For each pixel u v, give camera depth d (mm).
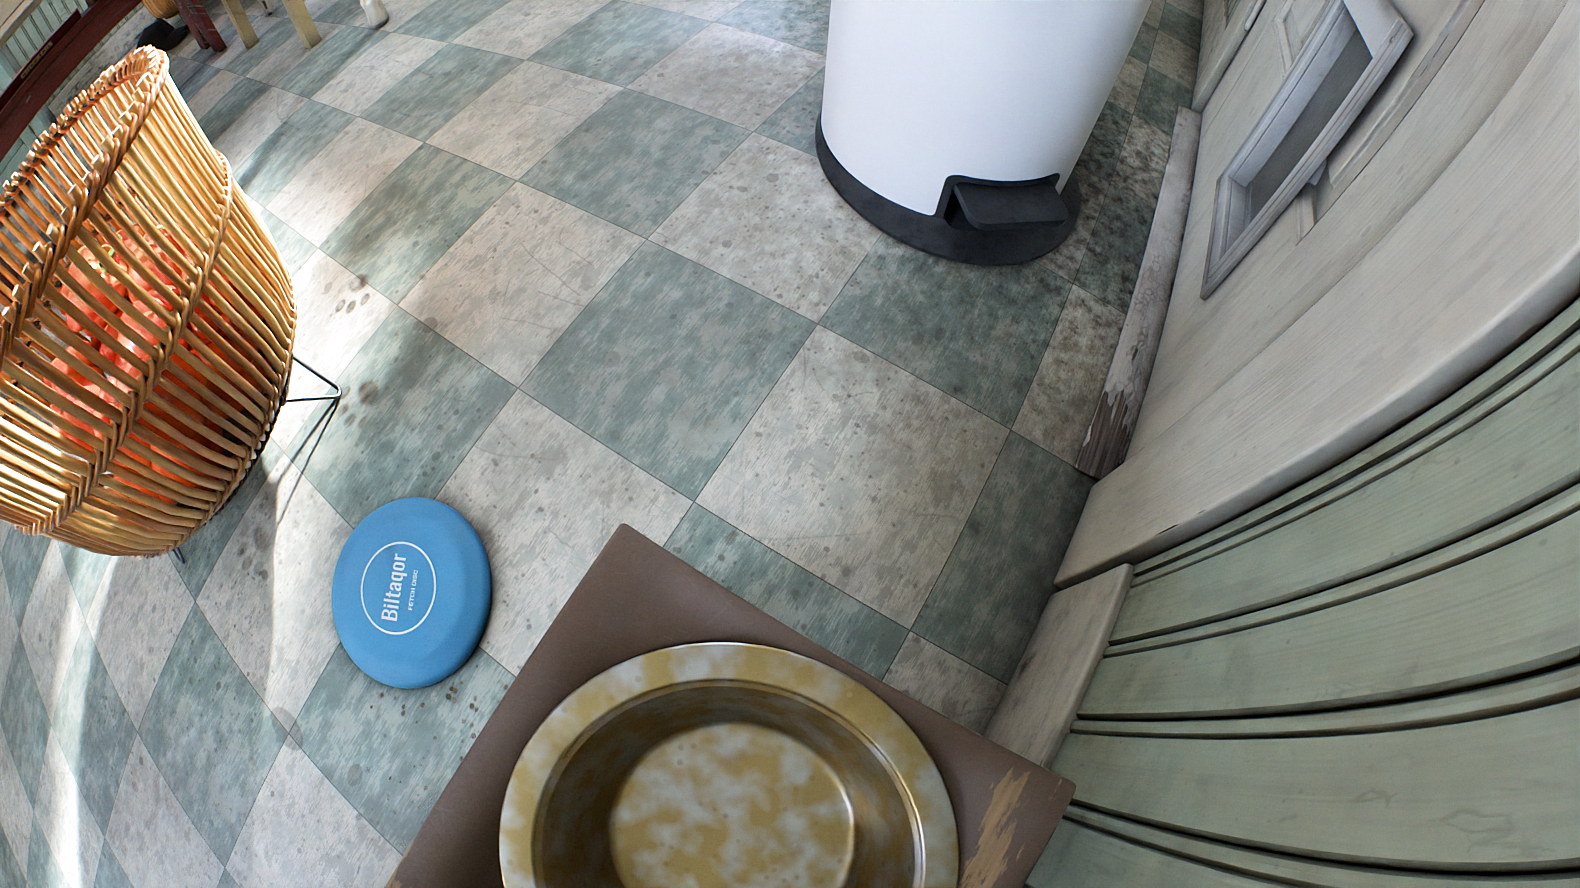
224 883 379
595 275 672
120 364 399
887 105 585
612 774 280
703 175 734
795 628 532
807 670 257
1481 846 57
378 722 480
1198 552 328
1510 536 96
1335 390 228
